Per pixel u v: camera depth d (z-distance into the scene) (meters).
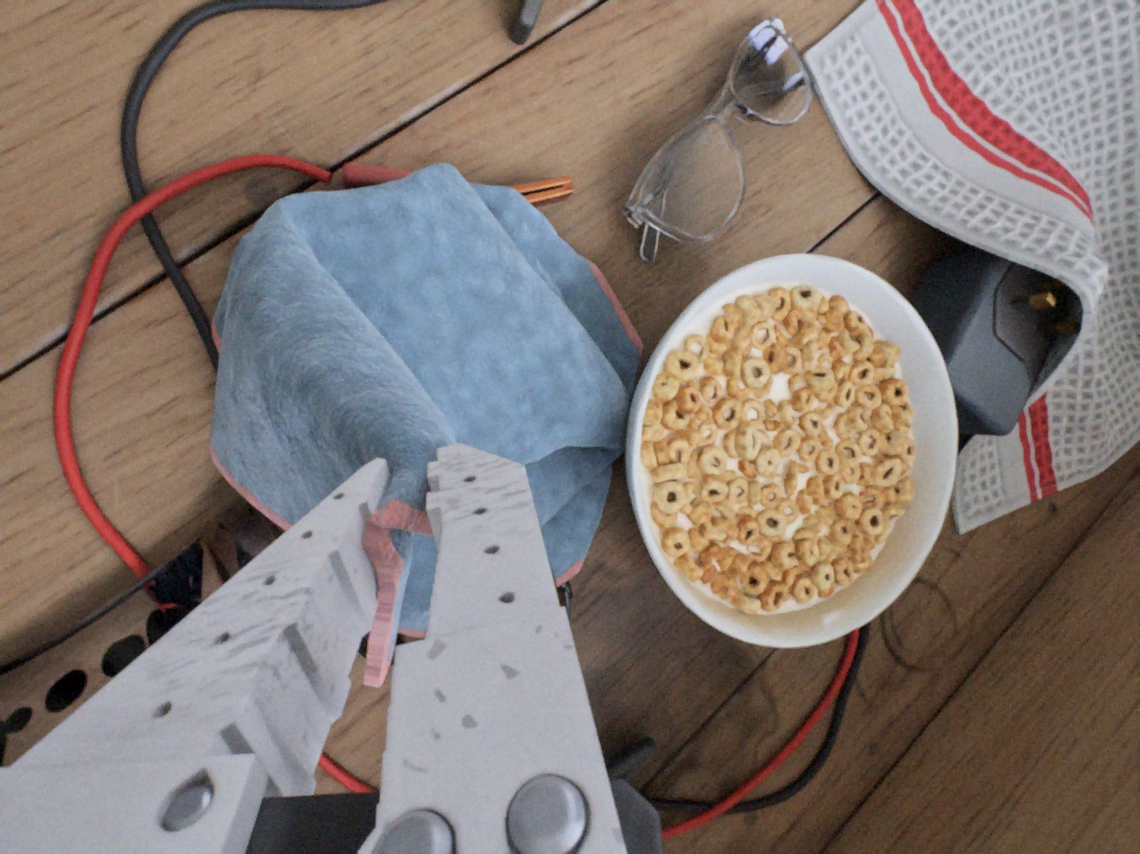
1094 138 0.374
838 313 0.262
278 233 0.173
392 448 0.116
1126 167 0.375
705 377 0.248
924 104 0.336
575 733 0.051
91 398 0.220
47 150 0.213
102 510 0.222
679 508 0.240
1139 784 0.278
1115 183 0.380
